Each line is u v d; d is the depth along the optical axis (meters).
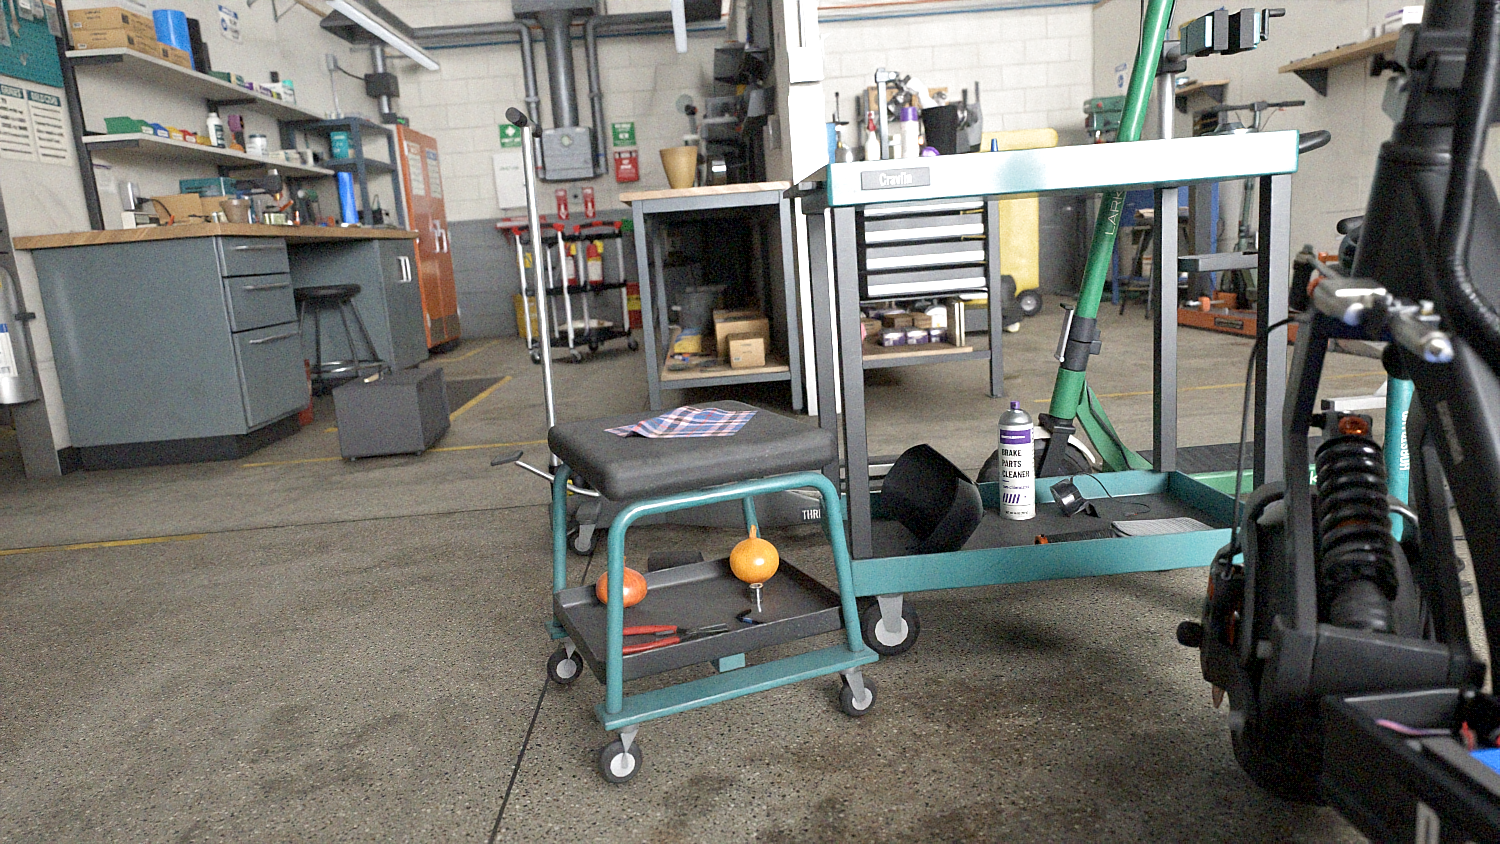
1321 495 1.015
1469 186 0.821
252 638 1.914
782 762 1.316
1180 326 5.811
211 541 2.649
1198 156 1.434
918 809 1.187
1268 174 1.446
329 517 2.811
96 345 3.706
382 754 1.419
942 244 3.875
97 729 1.569
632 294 8.540
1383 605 0.897
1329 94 5.519
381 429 3.584
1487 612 0.807
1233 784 1.189
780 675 1.345
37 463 3.732
